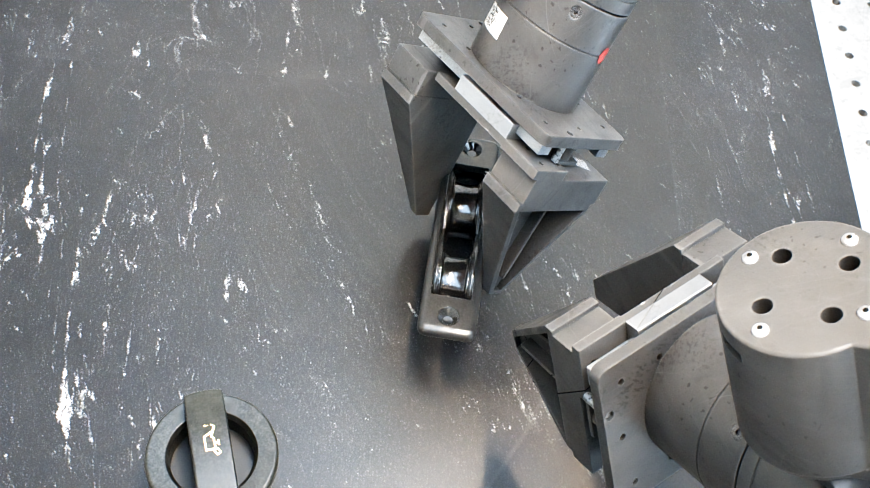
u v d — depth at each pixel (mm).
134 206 751
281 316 710
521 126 618
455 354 703
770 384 418
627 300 620
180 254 732
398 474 656
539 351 607
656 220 769
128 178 763
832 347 401
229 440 613
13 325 696
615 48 857
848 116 835
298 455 659
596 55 633
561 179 633
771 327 415
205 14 852
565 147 626
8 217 740
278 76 822
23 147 772
